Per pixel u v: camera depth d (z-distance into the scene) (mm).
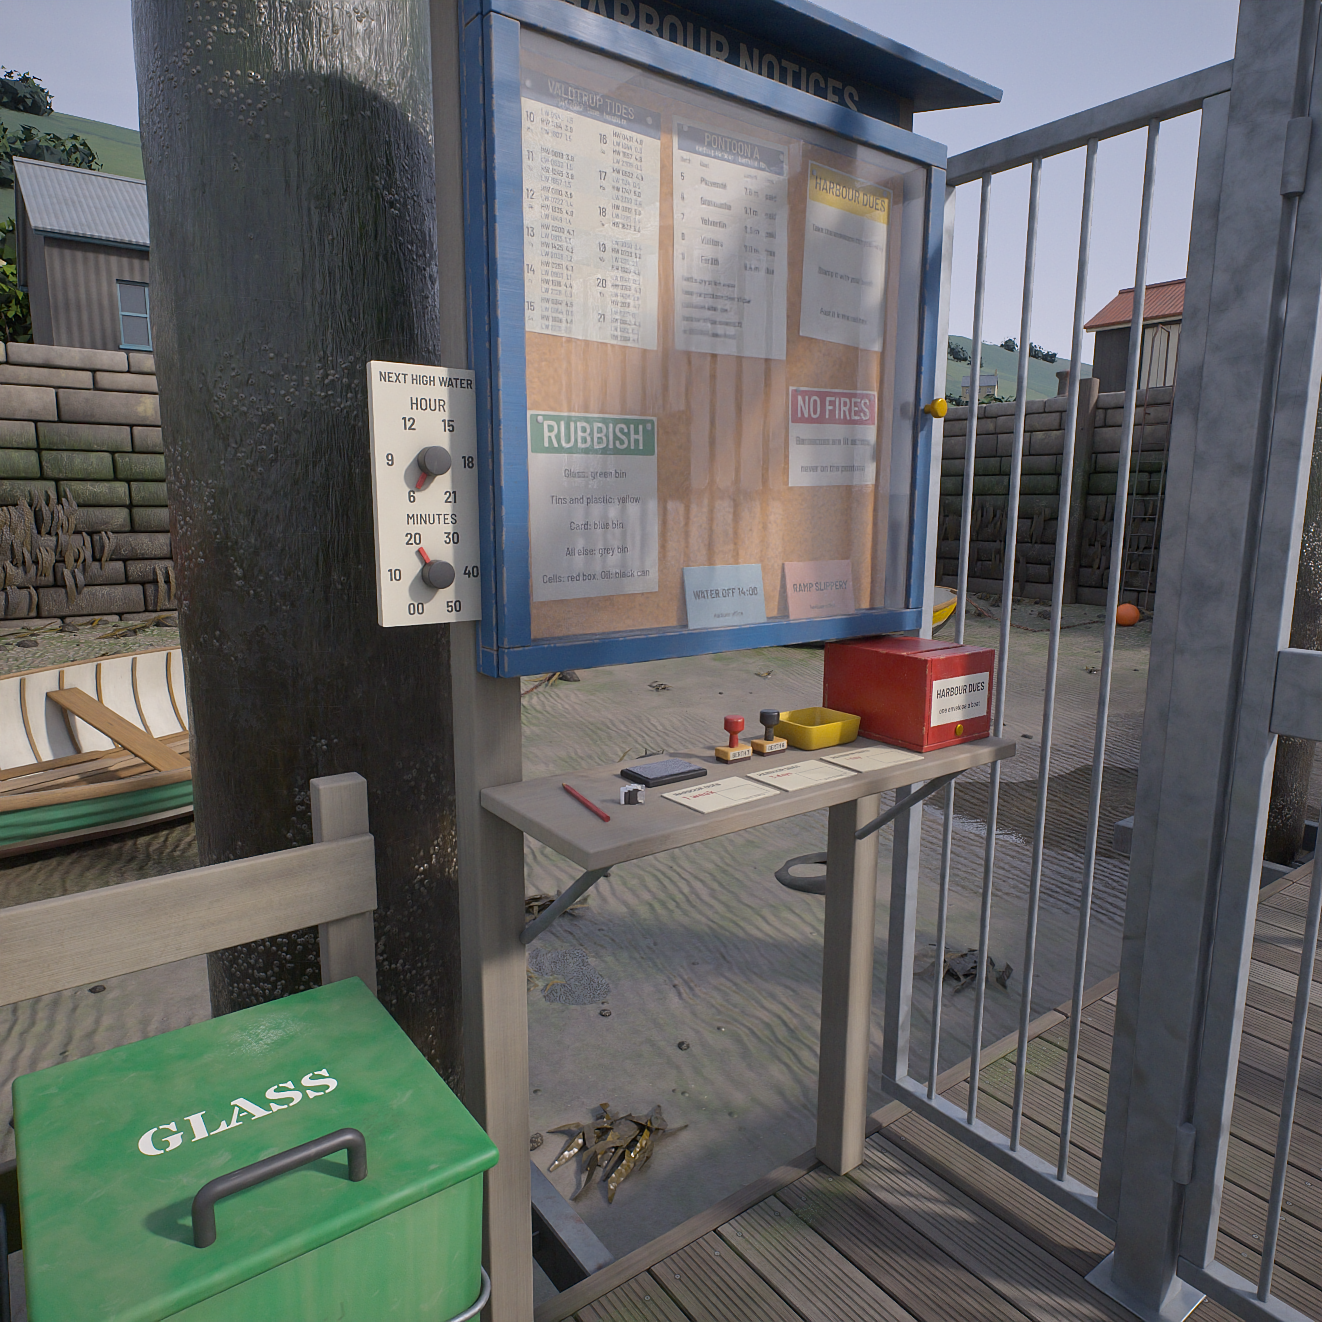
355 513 1275
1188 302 1331
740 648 1342
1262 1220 1696
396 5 1242
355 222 1228
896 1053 1922
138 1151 822
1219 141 1279
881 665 1435
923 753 1390
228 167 1177
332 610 1282
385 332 1270
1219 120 1277
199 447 1248
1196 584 1340
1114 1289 1538
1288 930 2860
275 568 1254
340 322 1234
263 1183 785
